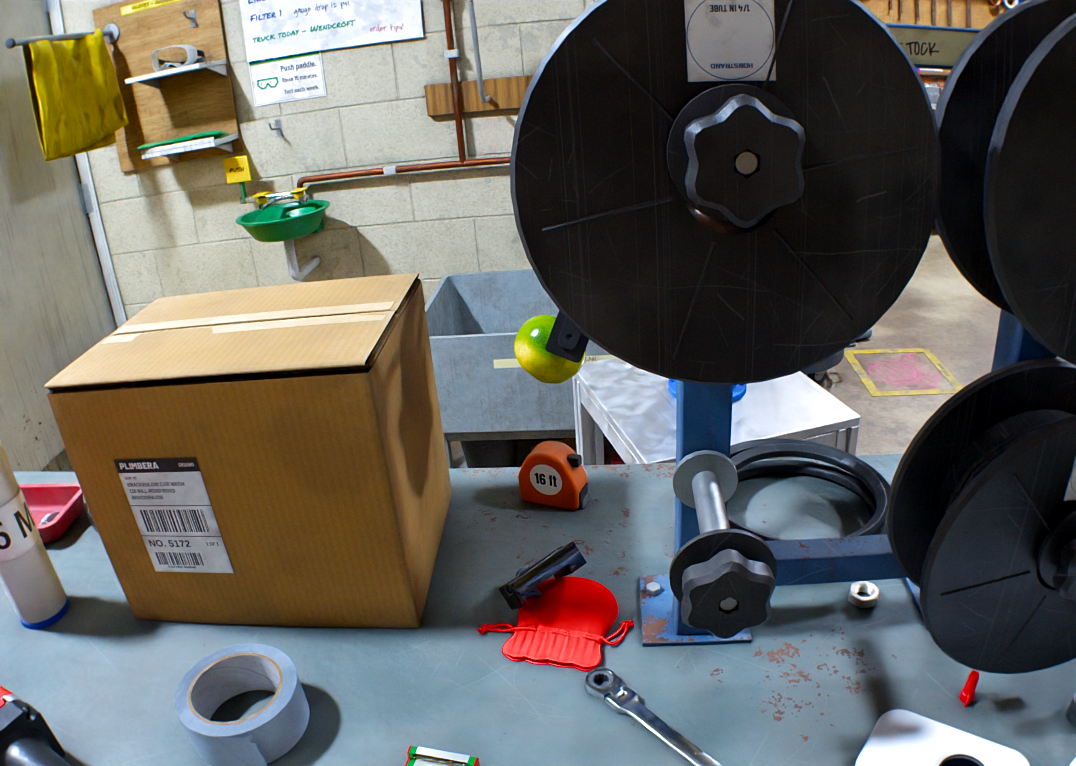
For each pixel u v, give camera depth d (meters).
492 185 2.463
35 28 2.212
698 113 0.370
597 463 1.404
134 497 0.682
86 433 0.655
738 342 0.436
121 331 0.748
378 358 0.640
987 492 0.464
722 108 0.349
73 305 2.534
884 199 0.390
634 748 0.580
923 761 0.483
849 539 0.656
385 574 0.702
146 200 2.581
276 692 0.603
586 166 0.400
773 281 0.418
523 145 0.398
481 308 2.586
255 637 0.731
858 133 0.376
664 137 0.389
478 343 2.034
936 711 0.565
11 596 0.727
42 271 2.352
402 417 0.712
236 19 2.272
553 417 2.122
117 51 2.321
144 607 0.748
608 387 1.261
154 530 0.698
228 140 2.365
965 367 3.041
